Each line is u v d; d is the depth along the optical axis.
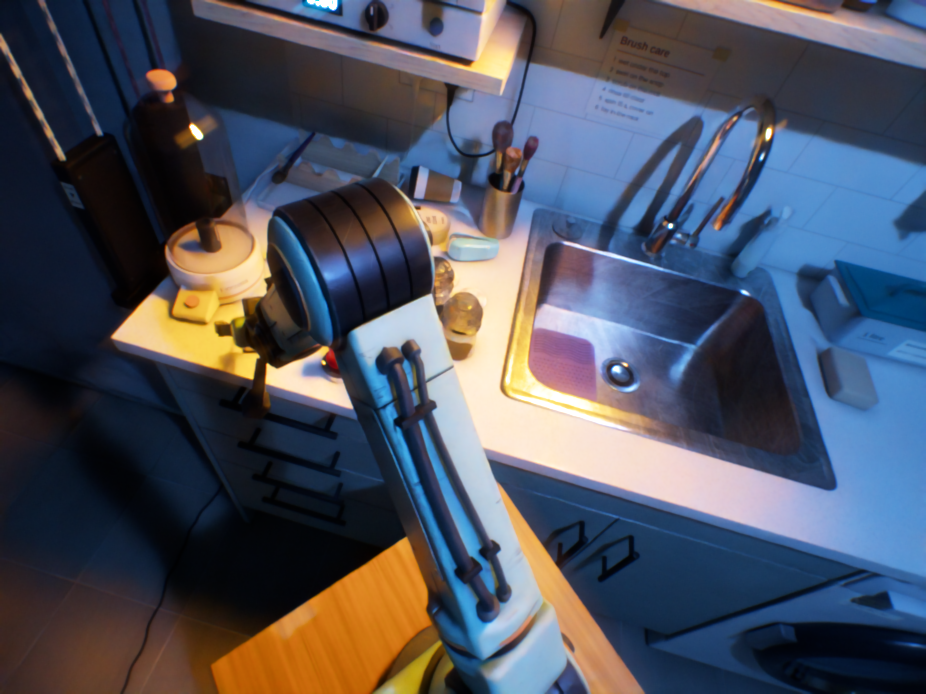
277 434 0.899
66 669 1.140
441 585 0.249
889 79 0.763
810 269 1.033
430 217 0.932
